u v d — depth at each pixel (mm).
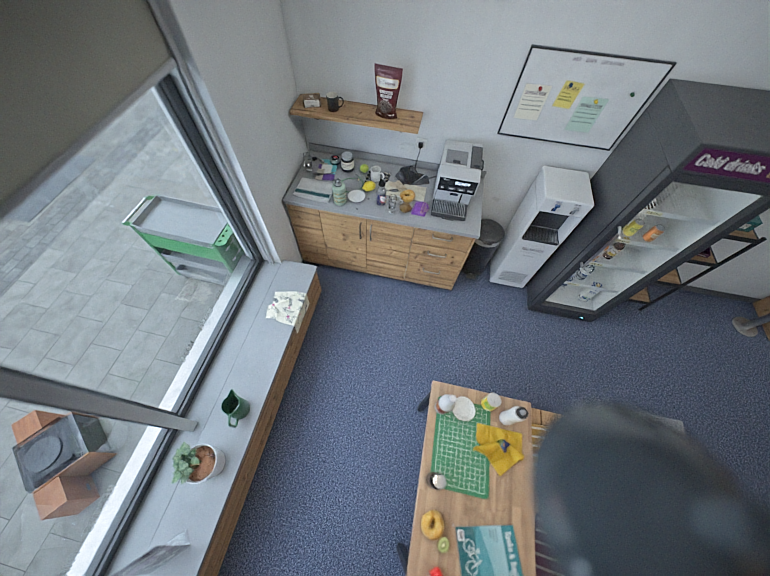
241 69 1582
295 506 2118
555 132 2052
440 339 2748
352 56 1949
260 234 2241
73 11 909
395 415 2423
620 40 1607
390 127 2051
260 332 2253
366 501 2139
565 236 2335
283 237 2508
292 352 2420
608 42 1624
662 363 2674
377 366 2616
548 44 1685
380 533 2052
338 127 2389
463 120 2132
